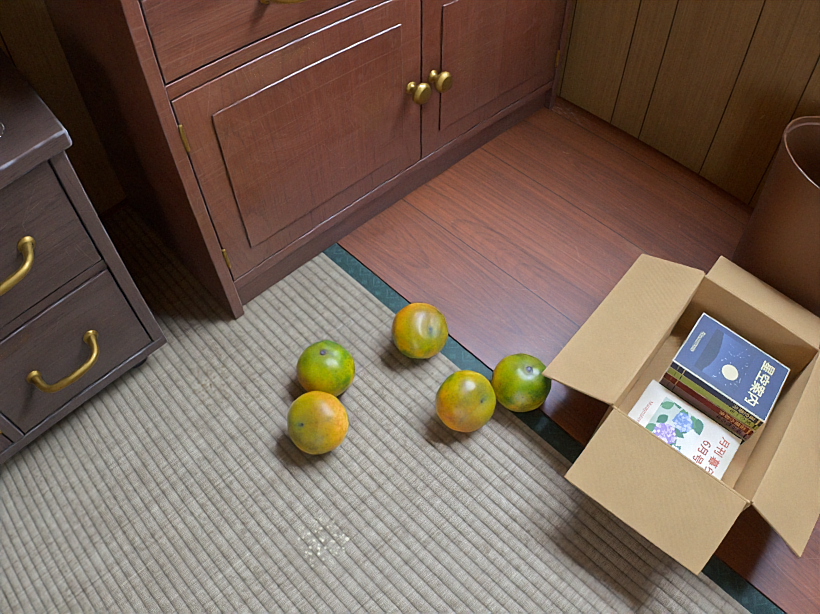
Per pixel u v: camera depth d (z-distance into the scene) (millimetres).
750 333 779
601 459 649
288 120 734
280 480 744
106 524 703
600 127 1181
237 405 810
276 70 675
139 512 714
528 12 951
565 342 865
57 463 752
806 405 654
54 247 601
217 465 756
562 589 655
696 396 758
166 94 587
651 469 630
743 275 816
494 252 973
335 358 782
